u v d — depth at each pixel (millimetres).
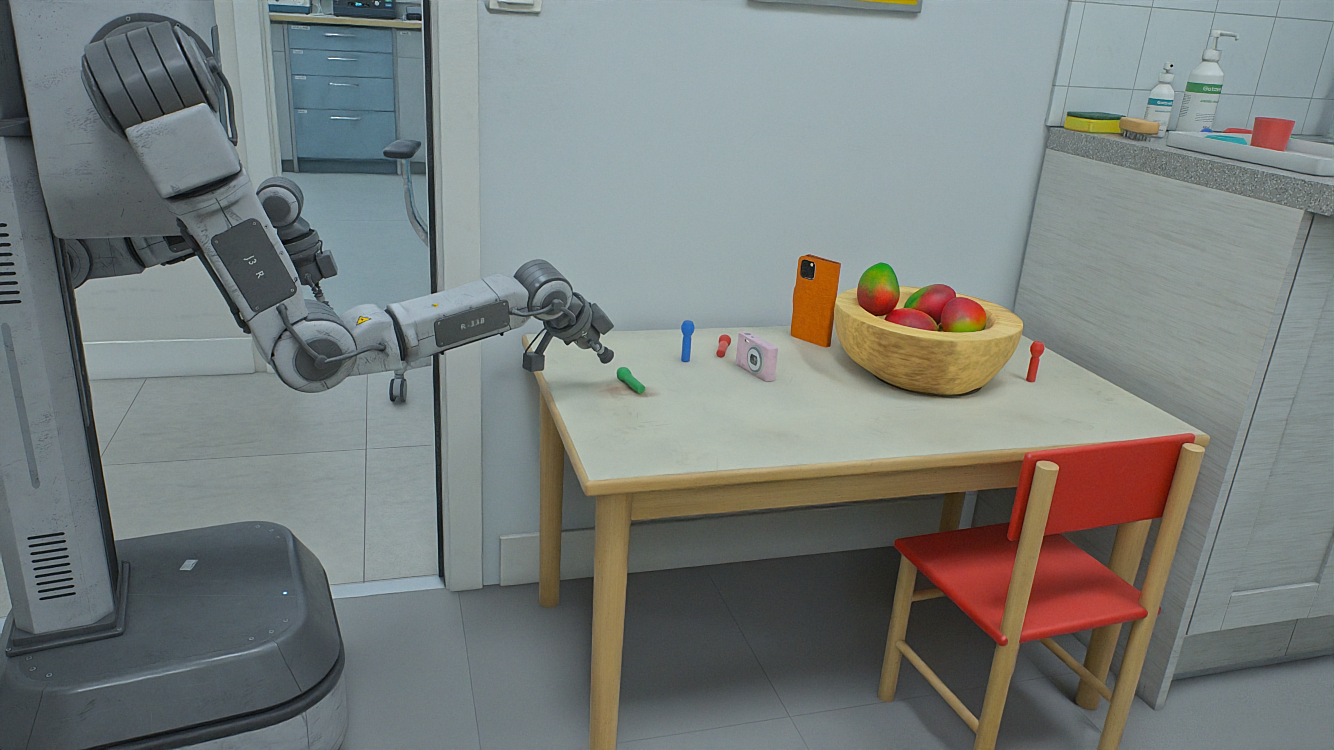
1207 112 1796
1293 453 1530
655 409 1402
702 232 1741
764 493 1306
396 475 2282
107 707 1183
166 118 924
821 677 1683
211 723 1233
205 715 1222
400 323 1172
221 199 985
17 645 1219
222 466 2269
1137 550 1530
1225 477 1495
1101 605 1403
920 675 1705
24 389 1124
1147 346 1634
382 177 5853
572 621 1789
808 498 1330
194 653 1240
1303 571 1643
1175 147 1628
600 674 1329
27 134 1042
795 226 1788
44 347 1119
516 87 1561
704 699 1610
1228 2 1859
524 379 1749
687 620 1815
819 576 1986
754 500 1306
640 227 1705
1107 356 1726
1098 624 1373
